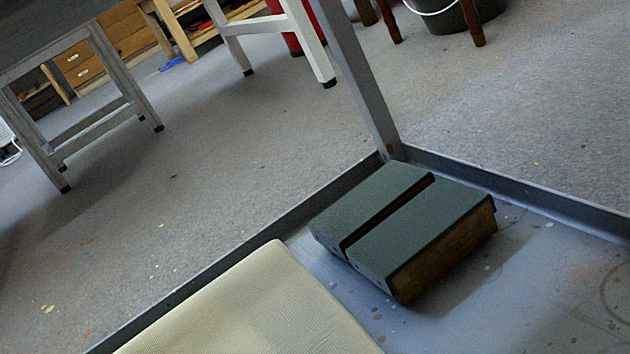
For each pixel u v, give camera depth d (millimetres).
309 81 1561
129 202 1375
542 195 452
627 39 901
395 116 1070
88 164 1986
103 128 1792
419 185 528
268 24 1487
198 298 503
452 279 444
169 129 1849
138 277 981
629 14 983
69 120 3354
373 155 653
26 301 1132
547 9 1201
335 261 543
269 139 1291
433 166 602
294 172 1061
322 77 1399
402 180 540
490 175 507
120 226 1254
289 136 1246
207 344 474
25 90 4362
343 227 516
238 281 503
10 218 1858
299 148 1156
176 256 983
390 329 429
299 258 578
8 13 83
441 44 1319
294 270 492
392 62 1368
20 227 1685
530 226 454
